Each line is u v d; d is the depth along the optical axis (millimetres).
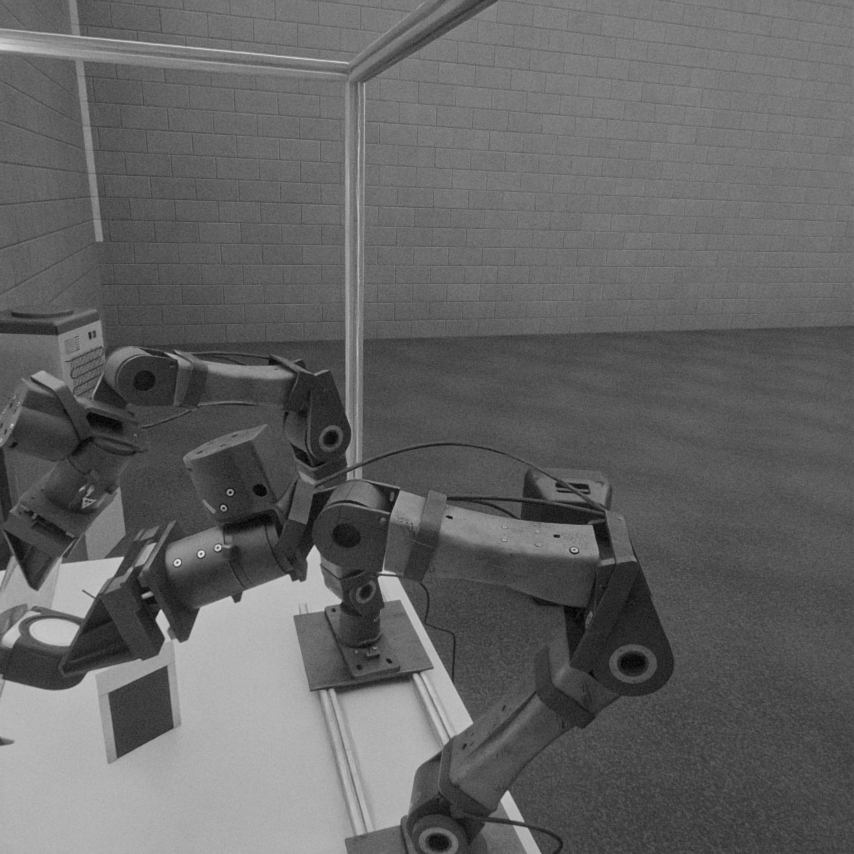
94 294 6137
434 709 967
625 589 520
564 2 7090
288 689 1019
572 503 2579
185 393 769
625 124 7721
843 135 8668
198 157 6504
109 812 808
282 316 7222
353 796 819
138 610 542
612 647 542
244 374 814
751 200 8553
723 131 8128
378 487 593
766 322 9239
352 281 1301
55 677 567
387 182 7117
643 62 7556
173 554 575
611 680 552
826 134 8585
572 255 8035
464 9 704
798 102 8316
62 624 606
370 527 548
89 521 764
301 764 886
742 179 8417
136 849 765
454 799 624
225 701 990
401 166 7109
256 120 6556
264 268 7011
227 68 1125
